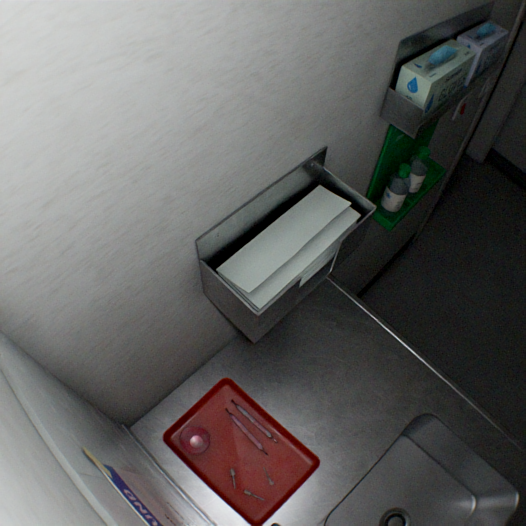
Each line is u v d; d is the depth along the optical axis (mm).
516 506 745
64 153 309
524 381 1820
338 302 1023
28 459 215
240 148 496
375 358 949
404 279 2114
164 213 469
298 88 498
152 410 863
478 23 819
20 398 289
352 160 793
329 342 967
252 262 623
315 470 785
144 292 544
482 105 1416
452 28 721
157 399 850
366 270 1702
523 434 1671
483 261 2198
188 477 791
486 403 1765
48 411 330
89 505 250
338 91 575
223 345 939
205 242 573
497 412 1739
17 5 194
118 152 356
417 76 638
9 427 225
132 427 839
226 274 613
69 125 295
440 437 907
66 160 315
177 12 295
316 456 801
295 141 582
